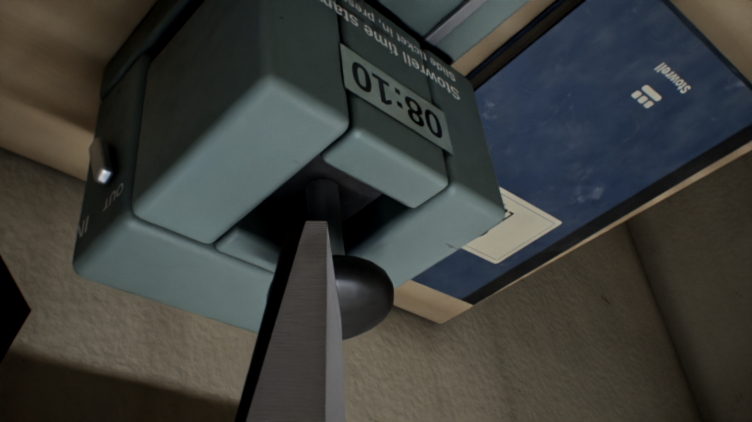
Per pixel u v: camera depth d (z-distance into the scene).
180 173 0.300
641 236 1.367
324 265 0.066
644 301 1.246
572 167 0.537
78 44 0.425
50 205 0.498
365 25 0.344
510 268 0.643
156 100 0.345
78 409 0.439
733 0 0.450
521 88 0.466
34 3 0.400
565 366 0.918
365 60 0.324
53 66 0.436
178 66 0.339
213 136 0.286
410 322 0.728
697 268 1.263
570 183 0.552
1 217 0.467
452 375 0.733
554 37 0.435
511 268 0.643
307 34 0.300
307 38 0.298
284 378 0.055
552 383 0.872
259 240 0.345
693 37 0.446
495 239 0.603
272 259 0.356
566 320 0.988
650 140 0.521
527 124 0.494
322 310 0.061
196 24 0.341
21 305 0.083
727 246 1.238
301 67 0.283
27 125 0.472
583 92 0.475
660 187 0.569
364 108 0.303
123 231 0.328
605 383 0.975
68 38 0.421
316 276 0.065
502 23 0.445
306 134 0.288
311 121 0.283
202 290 0.372
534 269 0.684
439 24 0.401
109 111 0.396
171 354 0.506
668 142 0.525
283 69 0.273
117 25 0.417
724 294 1.212
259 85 0.268
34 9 0.403
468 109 0.383
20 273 0.457
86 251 0.344
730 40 0.476
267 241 0.348
